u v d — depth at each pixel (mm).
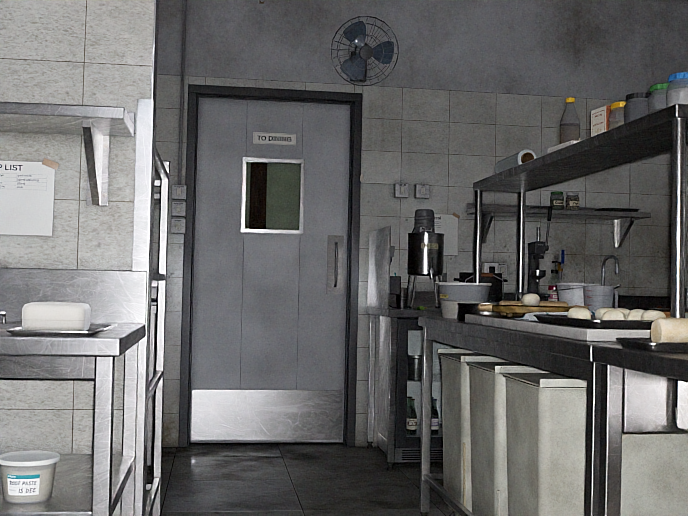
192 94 5210
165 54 5202
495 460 2860
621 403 1933
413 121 5411
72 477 2167
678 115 2064
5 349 1817
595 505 1995
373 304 5117
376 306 5020
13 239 2487
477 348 2912
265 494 4042
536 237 5152
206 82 5232
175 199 5161
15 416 2474
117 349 1850
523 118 5516
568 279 5528
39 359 2024
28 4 2511
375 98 5380
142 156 2545
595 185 5573
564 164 2880
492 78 5493
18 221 2486
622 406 1934
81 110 2243
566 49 5571
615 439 1929
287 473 4505
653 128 2209
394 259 5369
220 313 5285
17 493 1894
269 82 5288
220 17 5256
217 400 5266
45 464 1909
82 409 2501
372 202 5359
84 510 1856
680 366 1596
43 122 2329
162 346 3457
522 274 3698
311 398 5349
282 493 4069
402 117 5402
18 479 1891
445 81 5448
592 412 2003
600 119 2788
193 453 4975
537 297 2846
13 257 2485
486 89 5486
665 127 2191
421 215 5122
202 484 4212
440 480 4417
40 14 2515
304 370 5349
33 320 1863
